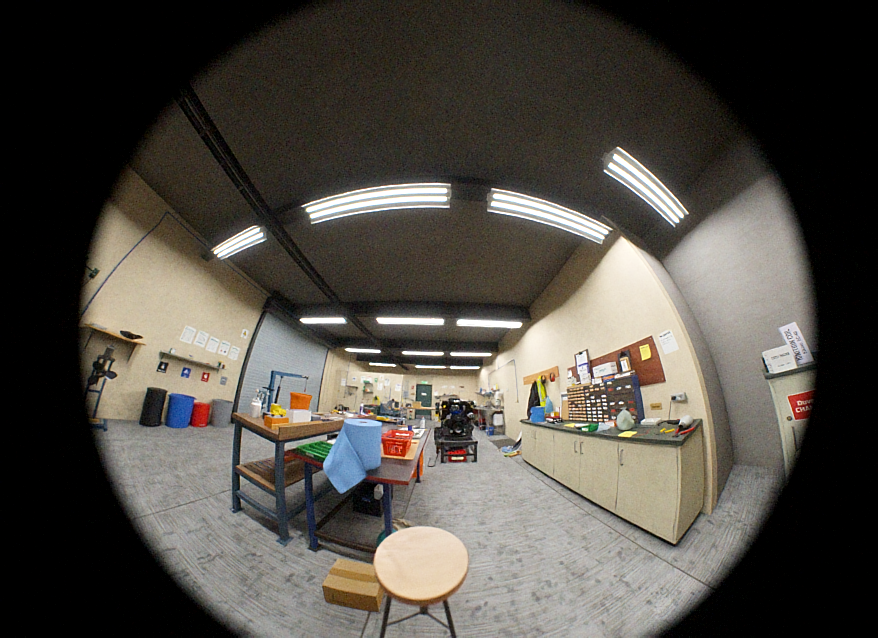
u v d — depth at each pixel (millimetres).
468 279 2841
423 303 3558
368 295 3237
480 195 1181
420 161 1055
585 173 909
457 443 2608
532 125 645
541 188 1220
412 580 179
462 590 288
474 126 735
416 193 1098
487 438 4253
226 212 773
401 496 1311
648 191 580
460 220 1751
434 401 8893
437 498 1337
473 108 587
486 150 940
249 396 2029
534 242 1962
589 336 1810
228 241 884
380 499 983
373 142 809
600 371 1459
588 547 372
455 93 477
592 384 1553
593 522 562
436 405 3332
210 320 1256
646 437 556
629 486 526
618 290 1290
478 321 3395
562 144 727
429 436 4572
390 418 2738
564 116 491
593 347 1728
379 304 3499
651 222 1042
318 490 1015
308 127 494
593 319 1732
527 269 2498
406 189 1053
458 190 1144
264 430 612
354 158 912
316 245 1849
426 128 754
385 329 4935
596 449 970
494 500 1252
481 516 998
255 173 616
